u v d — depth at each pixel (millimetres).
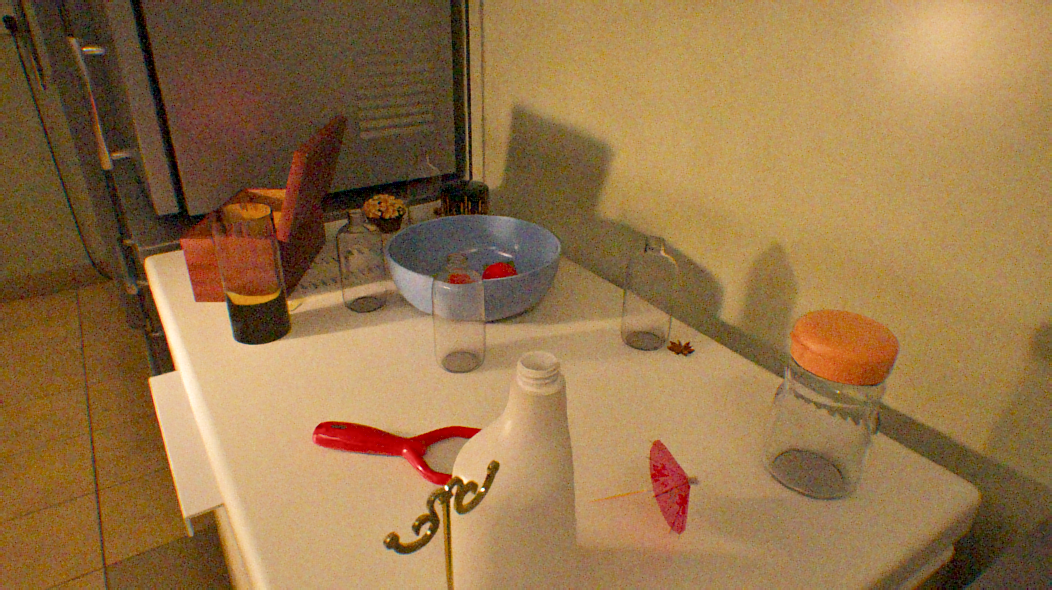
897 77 642
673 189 931
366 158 1298
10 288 2779
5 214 2671
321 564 509
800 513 559
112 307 2748
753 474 602
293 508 562
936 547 564
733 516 556
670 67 883
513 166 1277
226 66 1102
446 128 1368
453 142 1389
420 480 594
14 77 2521
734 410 690
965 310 640
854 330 528
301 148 828
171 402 729
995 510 661
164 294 932
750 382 737
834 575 502
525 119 1204
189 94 1088
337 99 1223
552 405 405
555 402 406
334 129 945
